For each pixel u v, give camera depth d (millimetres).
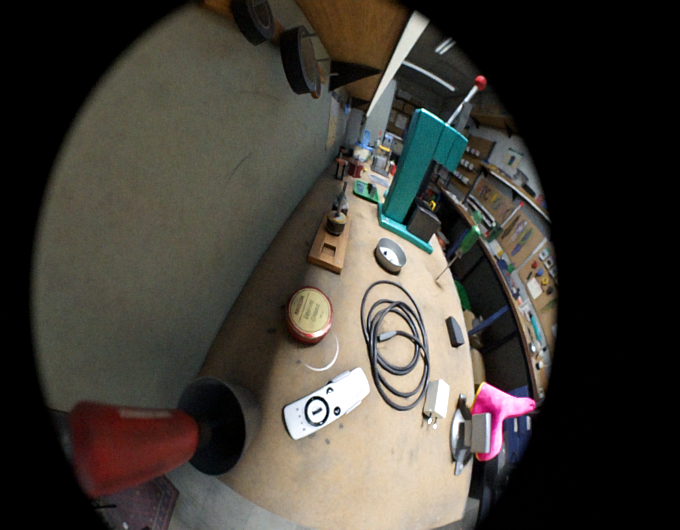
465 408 136
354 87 441
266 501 114
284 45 75
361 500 110
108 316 60
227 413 170
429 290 291
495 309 670
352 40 108
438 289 294
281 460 146
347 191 526
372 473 129
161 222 93
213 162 122
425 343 217
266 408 181
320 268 306
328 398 170
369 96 510
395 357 215
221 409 172
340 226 312
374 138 1726
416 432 148
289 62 94
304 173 412
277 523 458
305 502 115
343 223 310
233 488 119
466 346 209
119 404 66
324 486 127
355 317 253
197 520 377
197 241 145
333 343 230
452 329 218
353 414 176
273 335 234
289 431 153
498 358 523
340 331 240
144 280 91
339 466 140
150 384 109
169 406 140
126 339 79
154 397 114
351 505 108
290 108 200
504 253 558
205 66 50
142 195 67
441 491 79
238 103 107
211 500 487
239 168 164
